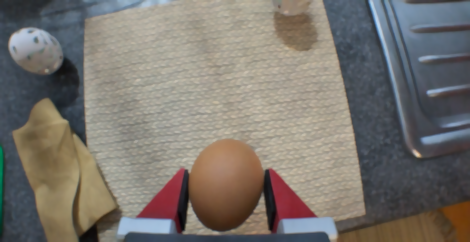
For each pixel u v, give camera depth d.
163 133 0.252
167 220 0.113
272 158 0.250
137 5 0.275
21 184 0.248
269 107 0.257
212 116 0.255
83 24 0.272
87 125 0.253
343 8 0.277
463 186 0.252
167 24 0.268
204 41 0.265
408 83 0.264
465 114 0.269
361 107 0.262
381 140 0.258
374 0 0.273
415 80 0.275
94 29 0.267
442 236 1.107
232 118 0.255
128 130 0.253
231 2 0.272
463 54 0.275
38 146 0.237
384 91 0.265
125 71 0.260
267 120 0.255
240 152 0.145
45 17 0.274
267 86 0.259
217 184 0.133
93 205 0.224
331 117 0.256
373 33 0.273
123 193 0.244
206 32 0.267
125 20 0.268
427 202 0.249
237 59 0.263
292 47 0.265
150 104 0.256
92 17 0.273
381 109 0.262
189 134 0.253
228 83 0.260
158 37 0.266
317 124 0.255
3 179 0.248
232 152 0.143
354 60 0.269
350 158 0.251
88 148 0.250
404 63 0.267
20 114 0.258
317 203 0.245
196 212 0.139
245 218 0.140
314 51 0.265
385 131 0.259
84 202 0.229
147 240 0.089
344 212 0.244
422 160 0.255
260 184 0.145
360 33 0.273
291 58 0.264
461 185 0.252
